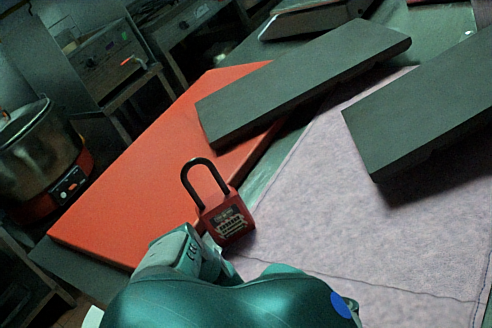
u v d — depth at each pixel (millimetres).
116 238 453
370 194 358
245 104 532
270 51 742
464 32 500
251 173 467
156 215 454
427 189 332
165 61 2017
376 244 314
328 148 437
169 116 662
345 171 397
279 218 386
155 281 106
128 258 414
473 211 293
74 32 2208
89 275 446
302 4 676
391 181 359
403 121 359
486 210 288
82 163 1775
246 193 442
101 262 456
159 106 2602
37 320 1755
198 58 2847
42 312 1788
